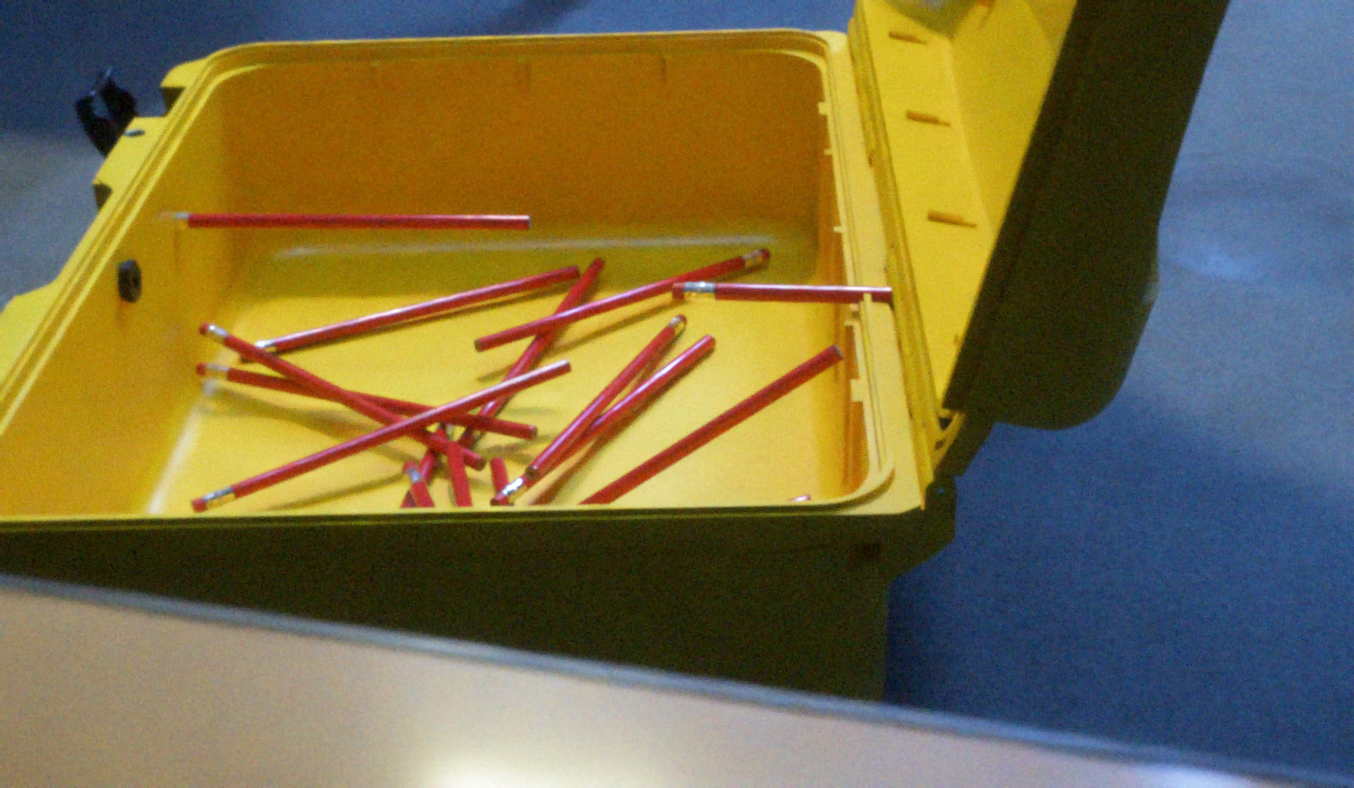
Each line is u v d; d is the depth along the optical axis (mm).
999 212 804
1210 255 1111
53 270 1145
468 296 1051
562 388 979
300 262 1114
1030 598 835
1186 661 794
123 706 133
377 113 1087
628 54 1068
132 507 882
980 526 883
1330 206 1162
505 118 1088
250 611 692
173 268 961
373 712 132
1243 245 1121
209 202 1029
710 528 663
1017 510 894
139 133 979
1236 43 1402
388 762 127
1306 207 1162
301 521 666
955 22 1004
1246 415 959
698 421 947
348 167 1103
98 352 848
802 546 672
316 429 952
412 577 683
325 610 691
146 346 914
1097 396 644
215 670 136
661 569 679
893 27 1004
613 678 134
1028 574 850
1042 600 834
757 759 126
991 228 804
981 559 861
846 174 902
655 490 895
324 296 1076
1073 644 807
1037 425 657
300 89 1081
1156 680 785
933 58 975
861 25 1023
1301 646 800
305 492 904
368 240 1123
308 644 139
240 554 671
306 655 138
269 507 894
